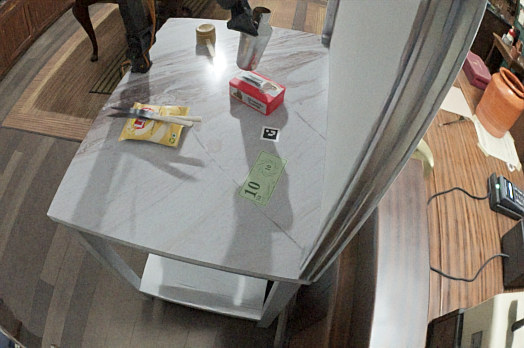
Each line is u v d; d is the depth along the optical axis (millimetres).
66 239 1460
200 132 758
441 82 186
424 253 436
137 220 623
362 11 500
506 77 654
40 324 1167
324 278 804
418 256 433
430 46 166
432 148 733
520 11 1603
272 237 625
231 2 597
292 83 878
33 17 2326
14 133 1841
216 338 1277
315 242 475
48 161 1724
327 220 413
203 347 1249
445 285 534
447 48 163
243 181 691
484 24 2121
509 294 321
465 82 942
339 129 608
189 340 1261
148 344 1226
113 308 1299
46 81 2161
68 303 1270
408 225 462
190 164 706
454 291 526
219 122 779
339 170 544
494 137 794
